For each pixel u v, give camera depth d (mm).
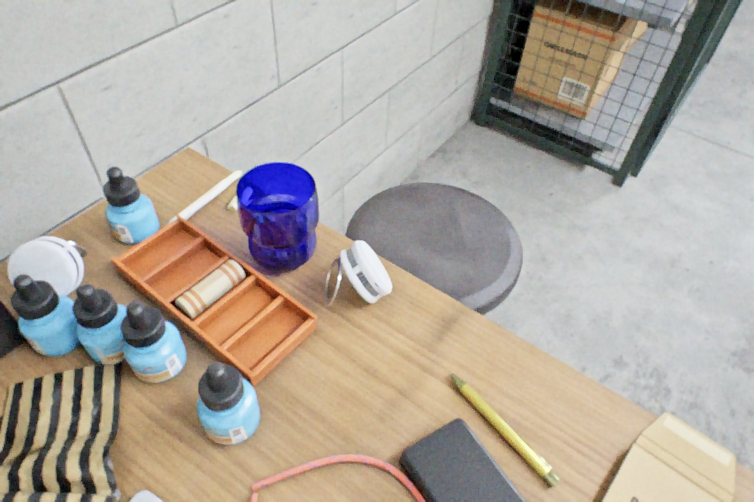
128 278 600
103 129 830
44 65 714
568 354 1447
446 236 1018
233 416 470
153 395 522
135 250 616
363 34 1270
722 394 1390
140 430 499
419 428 512
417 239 1010
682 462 500
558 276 1620
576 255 1678
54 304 514
